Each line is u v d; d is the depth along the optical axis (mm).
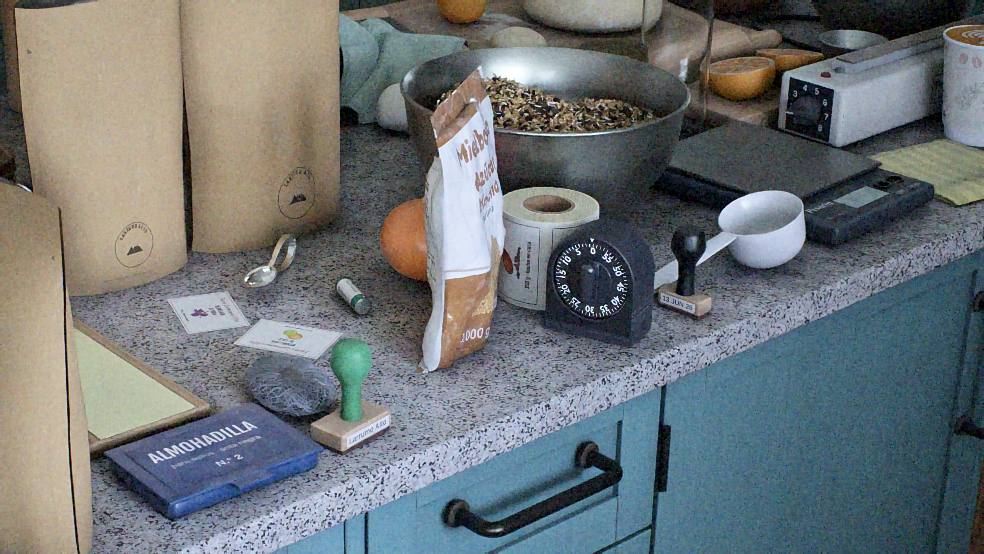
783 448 1655
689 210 1685
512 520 1340
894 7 2101
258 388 1301
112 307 1451
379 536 1306
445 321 1348
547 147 1517
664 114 1684
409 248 1470
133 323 1425
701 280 1535
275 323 1431
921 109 1925
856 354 1692
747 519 1651
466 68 1726
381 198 1692
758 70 1904
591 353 1398
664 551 1564
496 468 1373
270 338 1405
